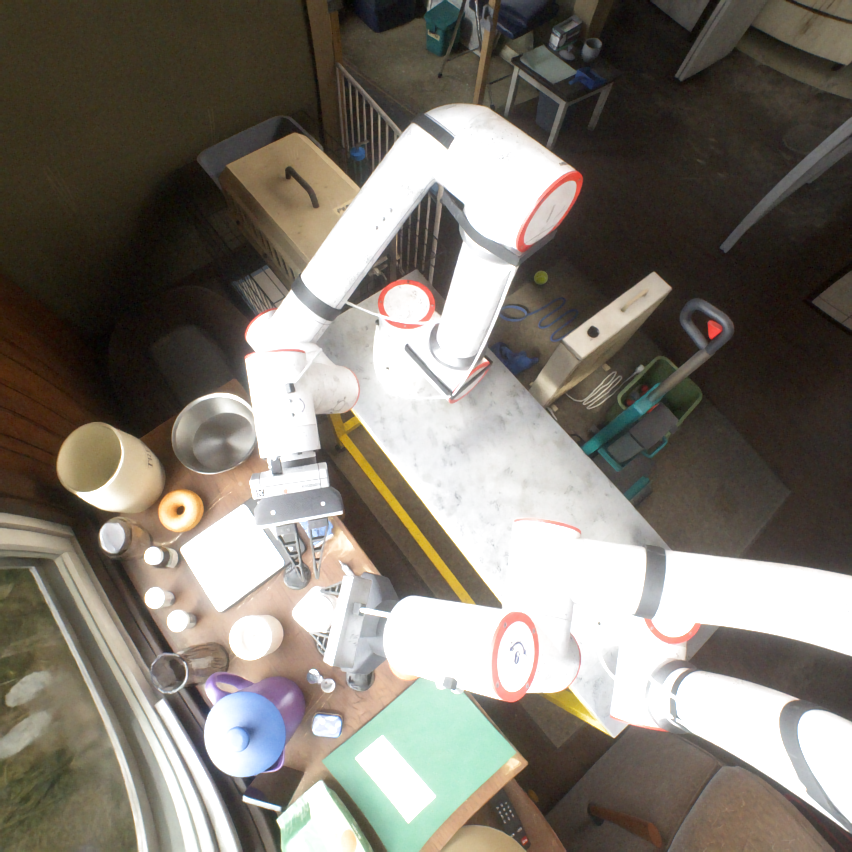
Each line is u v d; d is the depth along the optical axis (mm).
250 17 1443
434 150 582
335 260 662
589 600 505
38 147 1377
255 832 798
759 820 1083
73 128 1382
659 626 759
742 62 3072
